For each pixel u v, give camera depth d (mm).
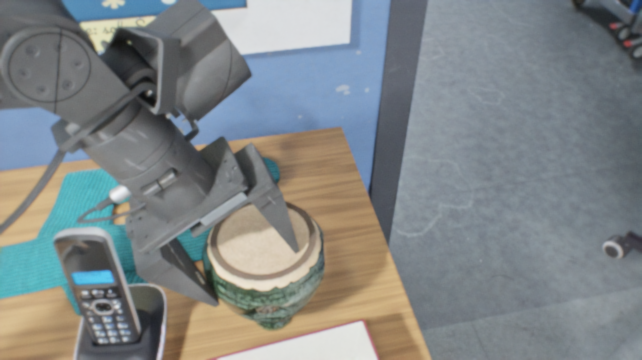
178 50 345
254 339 577
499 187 2017
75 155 775
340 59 757
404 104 832
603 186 2027
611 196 1989
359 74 783
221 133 804
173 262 442
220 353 565
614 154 2160
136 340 534
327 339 516
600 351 1539
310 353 526
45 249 650
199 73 365
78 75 306
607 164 2117
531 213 1923
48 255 644
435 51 2720
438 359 1516
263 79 753
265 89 766
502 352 1534
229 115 784
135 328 522
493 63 2644
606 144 2205
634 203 1964
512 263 1762
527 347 1546
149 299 563
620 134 2253
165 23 363
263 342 574
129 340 529
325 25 692
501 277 1721
